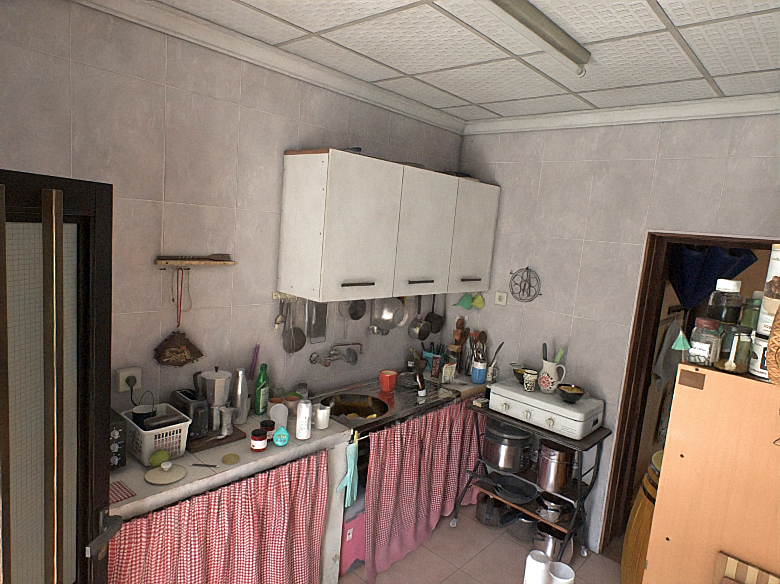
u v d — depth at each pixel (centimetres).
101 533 137.8
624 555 228.3
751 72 205.7
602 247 290.0
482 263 330.6
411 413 274.9
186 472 187.1
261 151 237.0
